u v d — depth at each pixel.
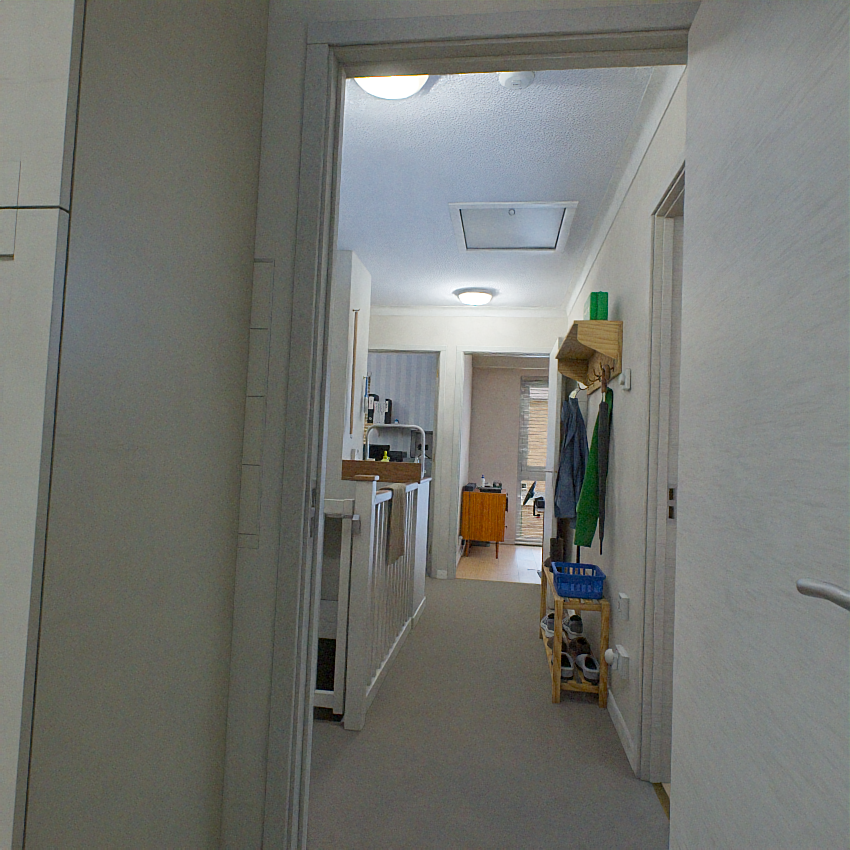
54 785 0.787
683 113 1.858
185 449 1.079
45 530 0.756
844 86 0.634
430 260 4.037
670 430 2.120
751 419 0.841
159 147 0.966
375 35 1.315
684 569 1.119
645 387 2.162
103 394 0.854
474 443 7.464
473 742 2.289
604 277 3.289
